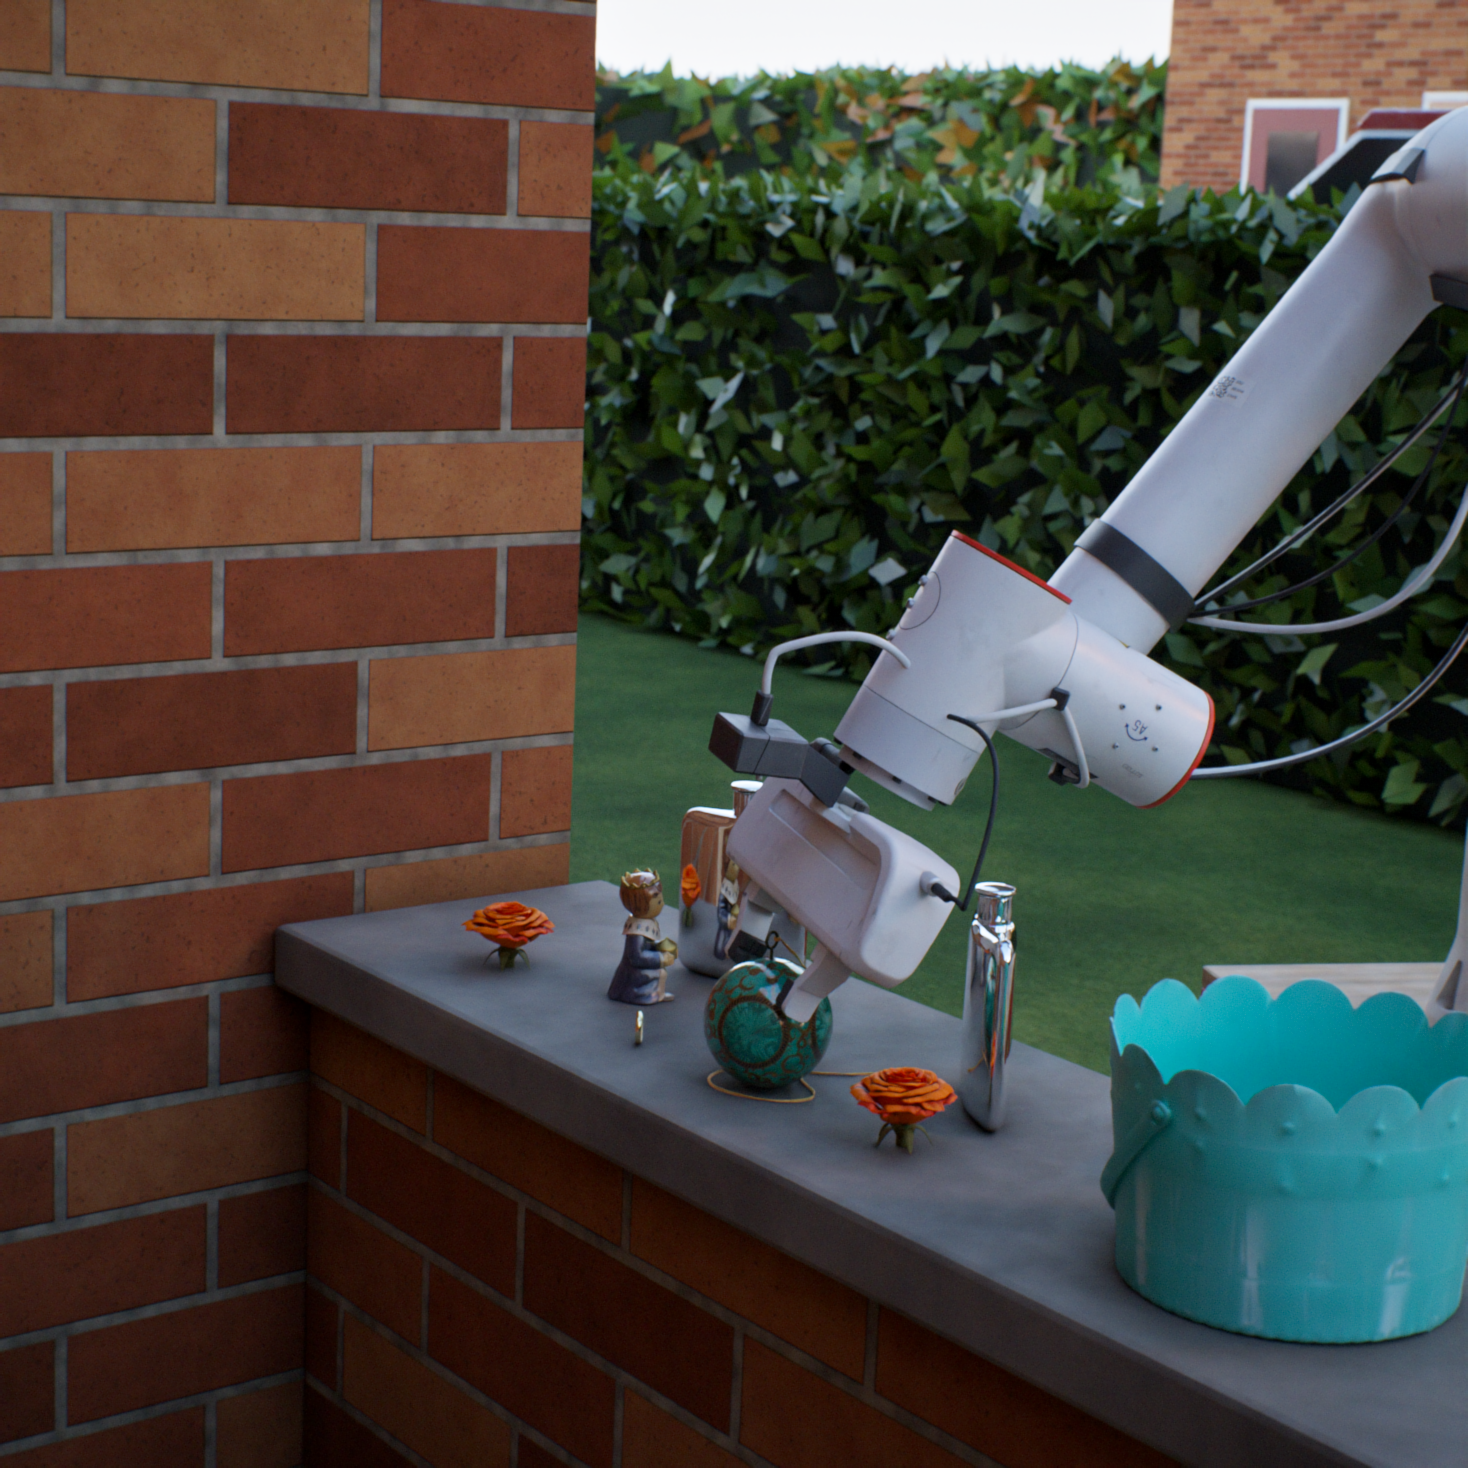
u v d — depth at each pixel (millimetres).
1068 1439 1310
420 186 1843
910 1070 1478
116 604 1758
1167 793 1563
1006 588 1501
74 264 1700
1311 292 1659
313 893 1886
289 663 1844
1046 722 1532
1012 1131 1511
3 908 1745
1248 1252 1233
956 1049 1656
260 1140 1894
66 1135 1801
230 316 1772
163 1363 1877
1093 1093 1584
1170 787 1559
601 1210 1621
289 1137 1909
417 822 1930
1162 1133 1250
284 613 1835
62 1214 1809
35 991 1769
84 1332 1834
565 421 1949
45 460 1711
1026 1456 1335
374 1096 1832
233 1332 1908
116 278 1719
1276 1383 1196
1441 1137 1229
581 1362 1652
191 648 1796
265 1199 1905
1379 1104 1212
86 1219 1821
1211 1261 1244
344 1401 1900
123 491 1747
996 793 1441
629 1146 1539
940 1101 1457
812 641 1501
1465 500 1553
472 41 1849
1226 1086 1219
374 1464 1872
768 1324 1496
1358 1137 1214
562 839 2011
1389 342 1660
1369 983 1955
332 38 1784
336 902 1899
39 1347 1815
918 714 1507
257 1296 1915
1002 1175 1441
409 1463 1833
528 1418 1706
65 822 1762
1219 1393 1189
